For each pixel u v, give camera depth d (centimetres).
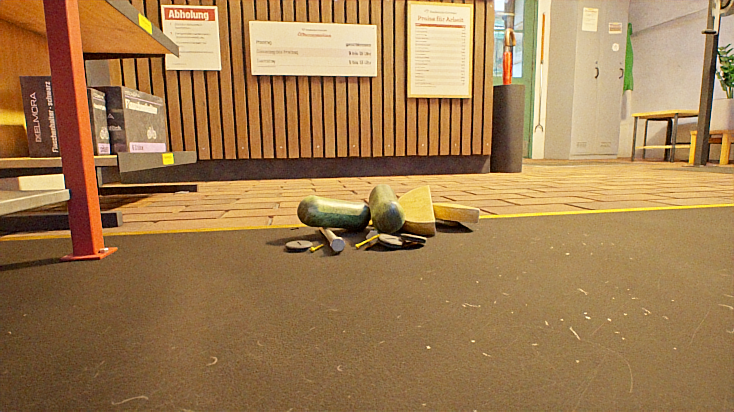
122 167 79.9
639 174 195.8
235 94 183.4
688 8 377.6
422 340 30.3
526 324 32.6
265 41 181.5
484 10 199.1
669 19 398.9
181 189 140.7
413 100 198.0
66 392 24.0
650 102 443.6
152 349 29.4
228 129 185.2
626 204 97.1
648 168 244.3
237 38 179.9
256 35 180.4
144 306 37.6
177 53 131.8
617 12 399.1
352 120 194.4
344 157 198.3
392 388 24.2
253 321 34.1
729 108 273.0
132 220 85.6
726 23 350.2
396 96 196.3
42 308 37.3
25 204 43.9
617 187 137.1
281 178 195.0
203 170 188.2
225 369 26.6
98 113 100.6
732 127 276.1
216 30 177.5
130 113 110.6
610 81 409.3
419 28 192.6
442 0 193.1
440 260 51.6
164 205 108.6
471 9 195.5
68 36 50.6
